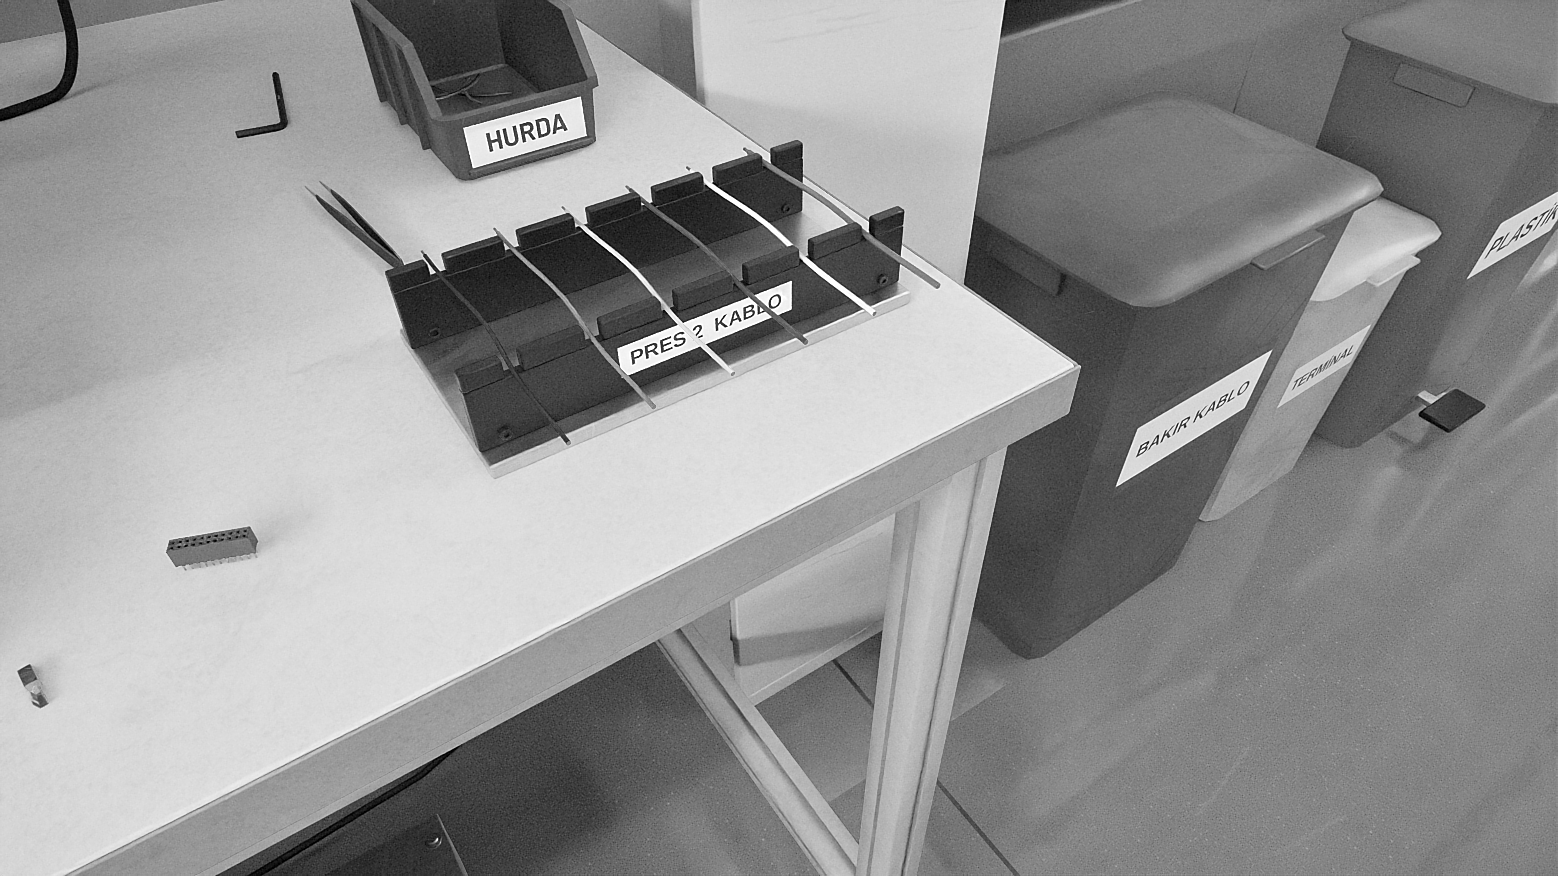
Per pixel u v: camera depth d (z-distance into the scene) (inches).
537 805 47.61
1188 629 54.92
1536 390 69.74
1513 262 60.02
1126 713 51.09
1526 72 48.49
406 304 17.50
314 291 20.06
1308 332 50.06
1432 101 51.81
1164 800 47.61
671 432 16.89
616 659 16.64
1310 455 65.05
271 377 18.05
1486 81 48.94
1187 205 38.81
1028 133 62.06
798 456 16.44
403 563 14.80
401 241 21.44
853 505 16.47
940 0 31.35
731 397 17.56
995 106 58.90
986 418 17.32
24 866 11.49
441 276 17.48
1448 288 56.04
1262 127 44.80
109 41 29.86
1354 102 55.20
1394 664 53.17
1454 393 65.80
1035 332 40.82
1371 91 54.19
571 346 15.87
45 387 17.88
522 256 17.93
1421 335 58.55
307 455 16.53
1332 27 75.27
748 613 45.90
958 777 48.54
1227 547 59.28
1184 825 46.69
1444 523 60.59
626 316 16.17
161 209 22.51
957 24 32.34
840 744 49.89
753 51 28.48
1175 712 51.11
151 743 12.64
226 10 31.71
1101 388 39.24
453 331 18.36
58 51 29.32
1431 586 57.03
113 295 20.00
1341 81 55.55
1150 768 48.83
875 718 27.91
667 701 51.77
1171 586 57.14
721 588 15.65
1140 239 37.09
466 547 15.02
